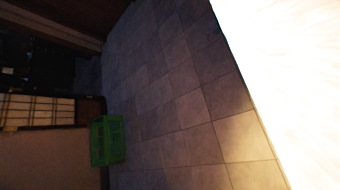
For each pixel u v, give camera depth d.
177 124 1.216
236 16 0.087
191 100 1.146
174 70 1.310
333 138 0.055
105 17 2.148
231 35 0.087
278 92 0.068
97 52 2.503
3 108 1.351
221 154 0.938
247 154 0.837
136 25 1.860
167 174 1.228
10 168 1.293
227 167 0.904
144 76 1.615
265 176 0.768
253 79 0.076
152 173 1.353
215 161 0.960
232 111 0.921
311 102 0.060
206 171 0.994
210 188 0.962
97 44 2.541
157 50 1.509
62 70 3.429
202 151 1.032
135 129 1.617
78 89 3.307
